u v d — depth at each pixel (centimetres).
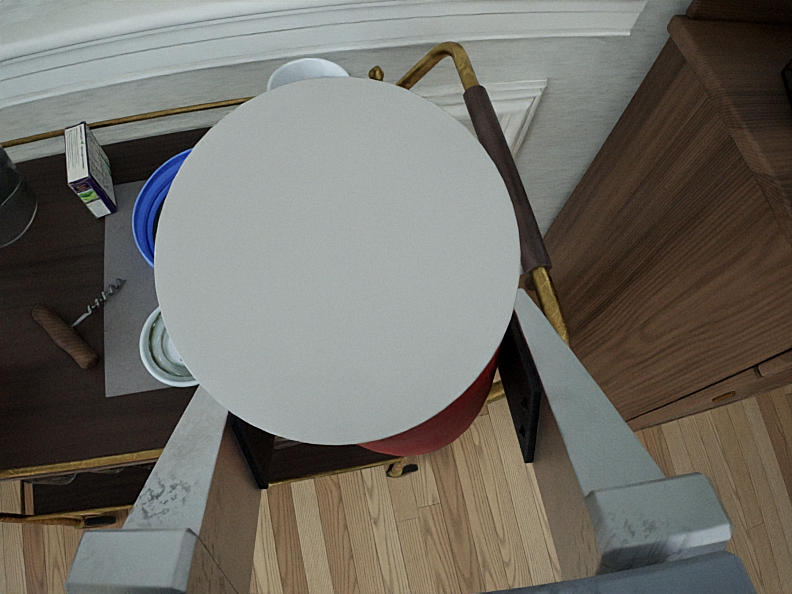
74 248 58.3
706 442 135.5
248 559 10.1
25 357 52.9
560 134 95.6
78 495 92.7
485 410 135.5
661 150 80.3
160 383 53.0
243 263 7.3
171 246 7.4
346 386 7.2
